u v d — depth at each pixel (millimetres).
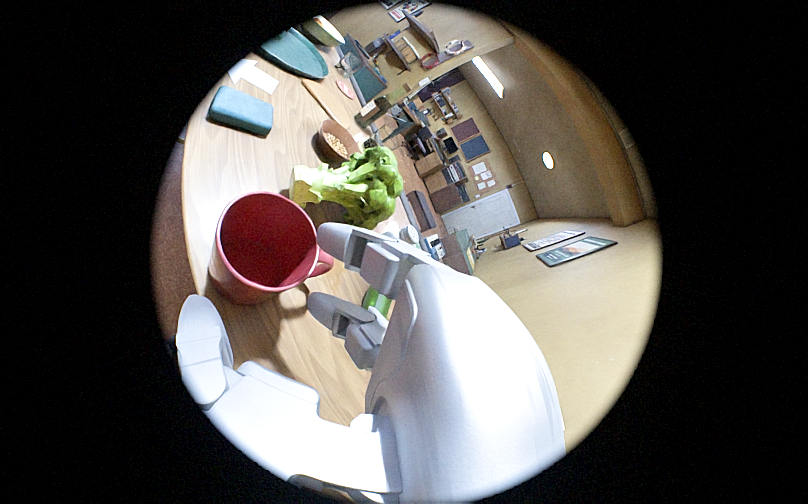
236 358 119
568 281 758
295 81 289
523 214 4274
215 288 118
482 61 2297
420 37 1265
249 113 165
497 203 4538
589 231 1289
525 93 1825
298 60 304
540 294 793
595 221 1477
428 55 1265
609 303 446
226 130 152
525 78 1570
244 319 140
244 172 175
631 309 348
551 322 559
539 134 2162
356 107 535
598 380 251
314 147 303
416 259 79
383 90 1608
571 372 325
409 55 1249
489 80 2552
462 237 1744
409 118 2238
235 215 110
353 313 115
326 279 250
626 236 780
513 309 790
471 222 4953
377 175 239
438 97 4294
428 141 4437
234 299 120
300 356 177
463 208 4970
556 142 1815
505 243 2199
